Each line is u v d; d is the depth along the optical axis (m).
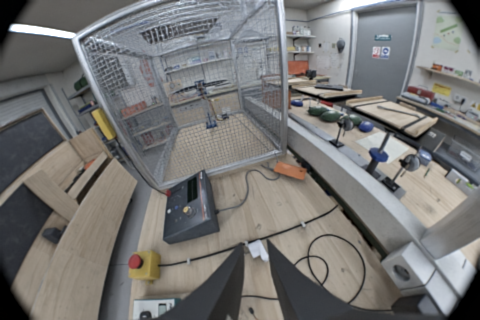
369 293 0.160
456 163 0.468
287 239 0.317
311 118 0.874
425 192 0.271
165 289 0.242
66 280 0.372
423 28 0.490
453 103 0.508
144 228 0.394
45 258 0.436
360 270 0.205
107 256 0.770
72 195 0.719
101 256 0.718
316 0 1.436
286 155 0.596
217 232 0.366
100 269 0.648
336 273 0.220
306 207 0.380
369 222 0.240
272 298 0.211
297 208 0.385
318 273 0.233
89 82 0.235
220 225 0.383
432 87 0.684
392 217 0.179
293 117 0.909
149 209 0.462
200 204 0.360
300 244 0.299
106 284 0.707
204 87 0.747
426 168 0.338
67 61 1.183
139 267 0.243
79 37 0.162
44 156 0.704
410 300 0.079
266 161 0.573
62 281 0.344
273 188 0.464
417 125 0.191
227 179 0.537
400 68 1.002
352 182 0.284
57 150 0.845
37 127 0.642
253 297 0.221
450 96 0.519
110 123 0.317
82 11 0.557
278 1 0.242
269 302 0.208
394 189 0.320
